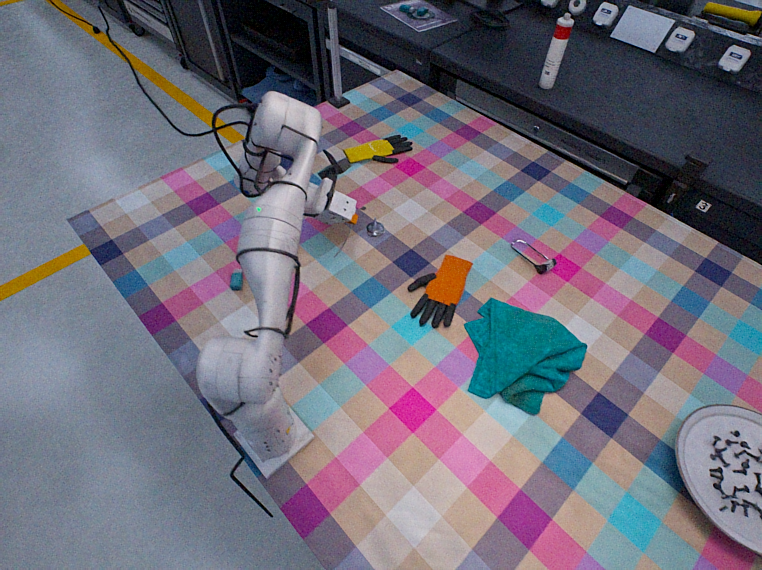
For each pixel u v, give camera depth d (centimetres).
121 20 387.1
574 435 89.9
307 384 95.1
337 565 75.2
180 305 106.6
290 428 81.6
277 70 286.4
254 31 261.5
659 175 137.8
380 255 118.2
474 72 160.9
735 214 127.2
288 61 256.8
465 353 100.8
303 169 72.0
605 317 107.9
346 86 220.9
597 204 133.0
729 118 145.6
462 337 103.3
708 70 163.5
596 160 149.0
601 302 110.6
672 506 82.3
